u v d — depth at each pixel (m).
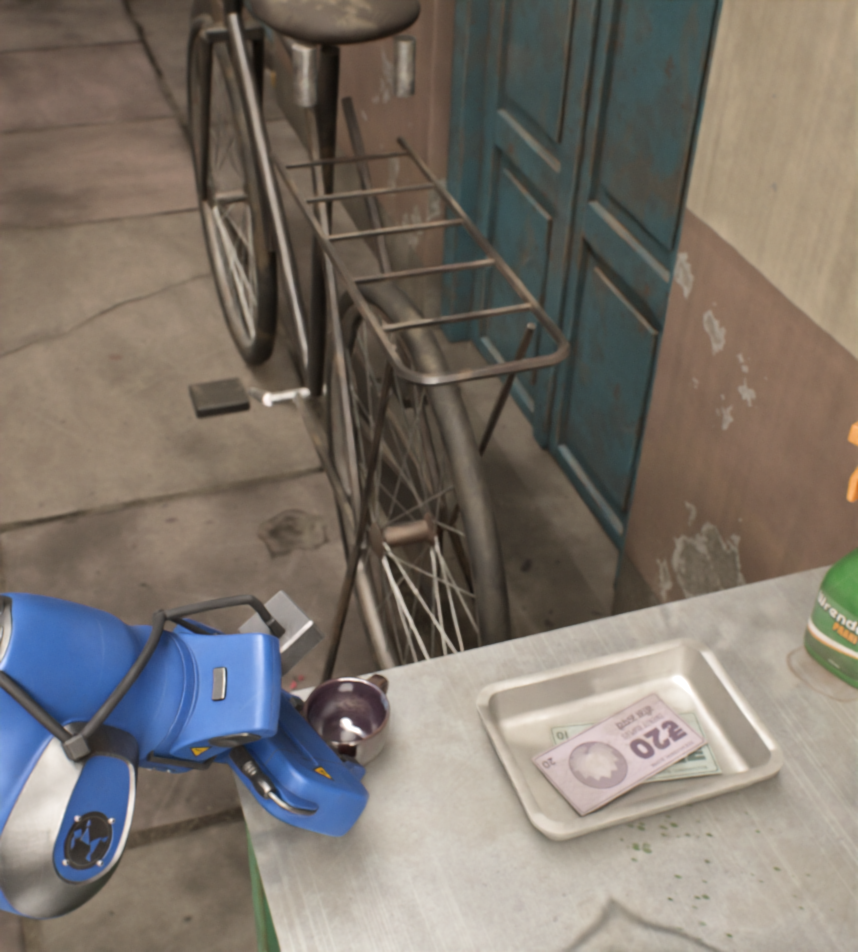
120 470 2.259
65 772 0.662
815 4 1.214
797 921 0.833
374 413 1.802
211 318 2.697
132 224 3.040
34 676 0.660
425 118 2.405
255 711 0.734
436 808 0.896
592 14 1.816
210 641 0.762
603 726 0.953
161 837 1.641
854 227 1.220
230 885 1.581
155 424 2.377
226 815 1.672
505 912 0.831
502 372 1.139
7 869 0.649
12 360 2.537
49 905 0.666
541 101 2.090
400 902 0.834
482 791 0.909
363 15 1.333
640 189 1.814
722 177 1.431
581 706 0.976
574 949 0.811
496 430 2.398
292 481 2.250
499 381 2.537
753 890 0.851
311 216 1.369
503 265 1.294
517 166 2.224
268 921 1.078
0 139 3.417
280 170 1.466
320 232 1.339
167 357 2.566
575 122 1.935
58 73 3.836
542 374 2.260
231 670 0.749
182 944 1.514
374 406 1.794
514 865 0.860
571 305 2.108
